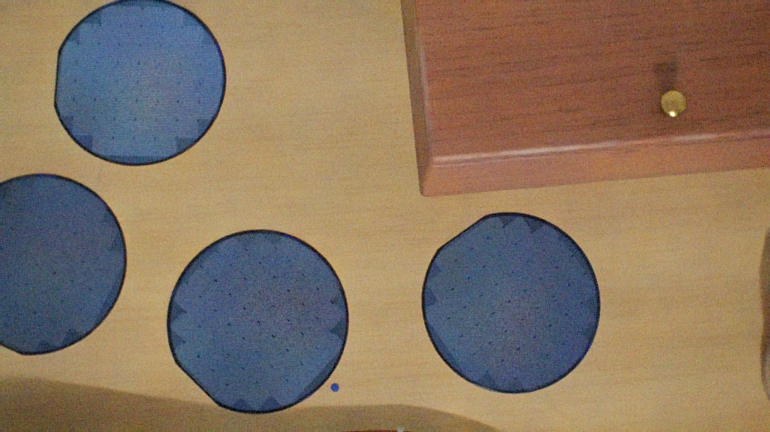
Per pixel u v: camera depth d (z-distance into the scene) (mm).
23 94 624
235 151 622
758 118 545
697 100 546
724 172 629
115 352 597
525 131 540
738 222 623
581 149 542
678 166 602
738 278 616
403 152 625
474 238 616
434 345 603
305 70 633
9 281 602
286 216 615
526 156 544
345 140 625
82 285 603
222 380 595
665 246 619
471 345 603
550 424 596
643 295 613
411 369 600
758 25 556
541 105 543
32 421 588
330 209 617
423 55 547
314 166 621
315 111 628
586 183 625
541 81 546
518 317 607
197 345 599
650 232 620
